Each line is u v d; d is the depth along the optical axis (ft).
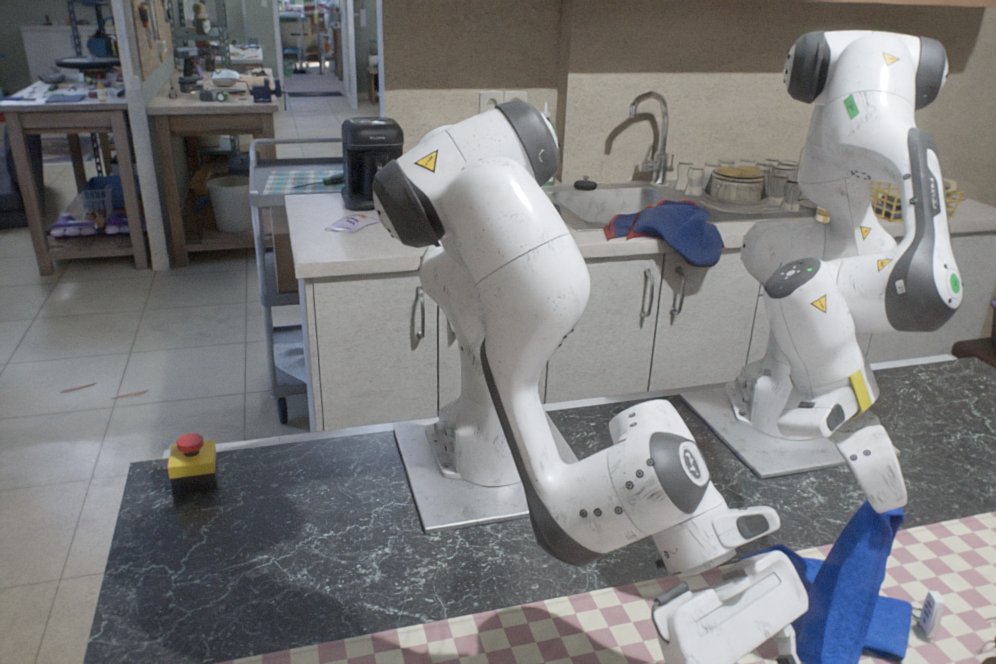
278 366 9.741
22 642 6.299
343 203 7.667
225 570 3.571
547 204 2.543
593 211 8.508
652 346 7.467
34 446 8.865
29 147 15.645
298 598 3.426
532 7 8.116
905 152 3.063
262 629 3.258
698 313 7.417
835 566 3.258
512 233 2.453
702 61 8.569
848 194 4.093
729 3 8.386
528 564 3.670
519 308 2.480
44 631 6.412
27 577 6.971
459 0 7.887
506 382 2.596
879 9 8.915
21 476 8.339
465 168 2.567
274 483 4.187
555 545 2.573
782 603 2.791
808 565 3.624
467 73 8.204
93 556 7.249
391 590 3.488
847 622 3.209
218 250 15.185
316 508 4.004
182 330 11.810
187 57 14.273
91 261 14.424
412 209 2.712
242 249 15.279
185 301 12.833
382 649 3.178
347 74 32.776
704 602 2.626
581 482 2.564
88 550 7.321
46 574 7.013
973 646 3.276
